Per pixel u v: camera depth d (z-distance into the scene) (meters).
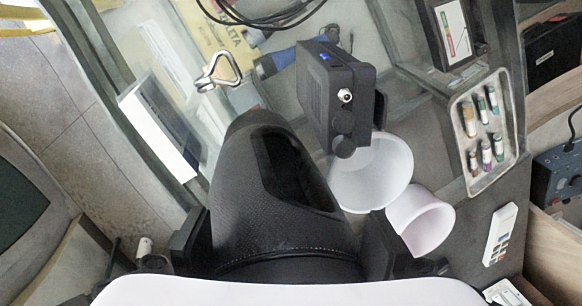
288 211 0.152
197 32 0.585
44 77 1.060
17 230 0.999
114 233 1.474
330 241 0.138
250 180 0.180
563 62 0.950
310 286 0.068
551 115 0.540
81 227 1.310
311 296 0.065
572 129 0.517
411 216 0.319
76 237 1.237
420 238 0.372
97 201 1.373
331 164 0.276
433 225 0.370
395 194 0.301
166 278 0.067
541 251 0.581
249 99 0.668
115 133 1.237
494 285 0.563
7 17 0.440
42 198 1.171
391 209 0.365
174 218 1.471
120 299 0.056
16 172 1.098
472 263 0.506
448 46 0.274
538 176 0.562
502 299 0.528
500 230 0.437
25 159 1.159
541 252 0.583
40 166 1.234
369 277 0.122
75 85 1.108
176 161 0.258
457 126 0.348
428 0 0.252
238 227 0.146
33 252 1.040
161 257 0.099
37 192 1.157
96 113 1.182
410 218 0.319
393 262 0.102
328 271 0.120
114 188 1.354
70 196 1.337
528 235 0.608
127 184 1.354
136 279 0.064
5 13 0.438
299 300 0.063
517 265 0.562
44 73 1.053
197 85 0.269
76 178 1.299
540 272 0.623
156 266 0.094
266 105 0.692
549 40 0.898
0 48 0.982
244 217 0.151
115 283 0.061
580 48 0.933
